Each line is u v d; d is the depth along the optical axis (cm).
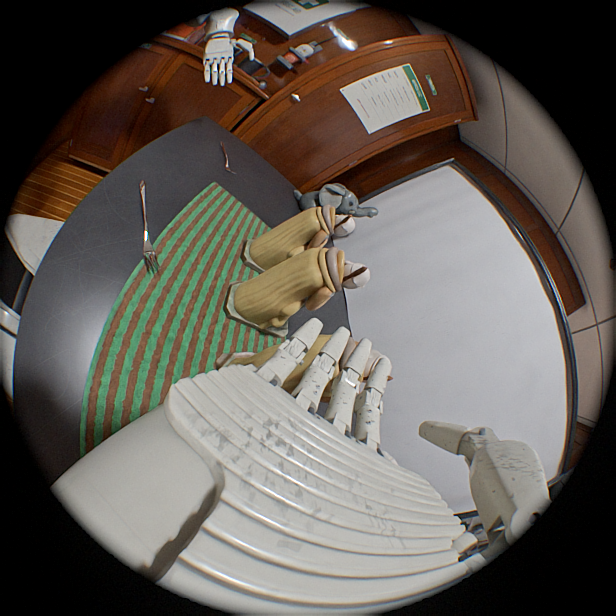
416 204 61.2
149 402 13.7
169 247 21.1
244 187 41.0
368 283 68.6
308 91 38.0
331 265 20.2
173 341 18.8
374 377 11.0
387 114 45.9
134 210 16.7
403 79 25.3
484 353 35.2
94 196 10.2
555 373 14.5
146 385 14.2
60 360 6.0
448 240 50.2
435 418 39.3
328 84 34.7
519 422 19.8
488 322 36.4
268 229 43.4
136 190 16.7
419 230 58.2
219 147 36.3
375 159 103.6
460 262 46.4
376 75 27.0
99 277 12.1
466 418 33.0
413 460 37.8
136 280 16.3
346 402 8.4
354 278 21.2
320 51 26.1
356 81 31.9
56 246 6.0
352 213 61.7
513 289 31.7
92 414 7.4
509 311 31.9
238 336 27.5
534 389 19.6
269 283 23.9
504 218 34.3
